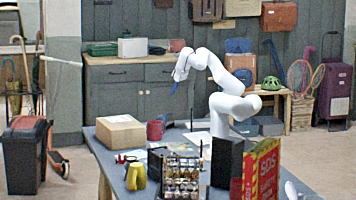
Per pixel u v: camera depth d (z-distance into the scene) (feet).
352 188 17.280
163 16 20.652
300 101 21.602
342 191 17.067
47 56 19.775
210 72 21.450
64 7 19.385
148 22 20.547
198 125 13.347
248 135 21.215
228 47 21.150
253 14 21.090
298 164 18.928
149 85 19.540
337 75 21.590
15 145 16.070
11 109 20.288
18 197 16.304
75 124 20.119
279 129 21.374
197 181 9.612
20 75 25.405
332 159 19.387
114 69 19.144
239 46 21.222
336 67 21.559
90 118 19.332
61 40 19.482
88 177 17.663
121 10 20.233
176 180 9.617
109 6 20.103
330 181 17.718
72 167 18.355
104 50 19.617
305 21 22.106
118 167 11.002
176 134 12.775
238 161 10.209
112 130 11.719
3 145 16.073
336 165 18.909
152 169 10.487
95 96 19.126
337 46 22.629
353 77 23.103
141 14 20.437
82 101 20.456
